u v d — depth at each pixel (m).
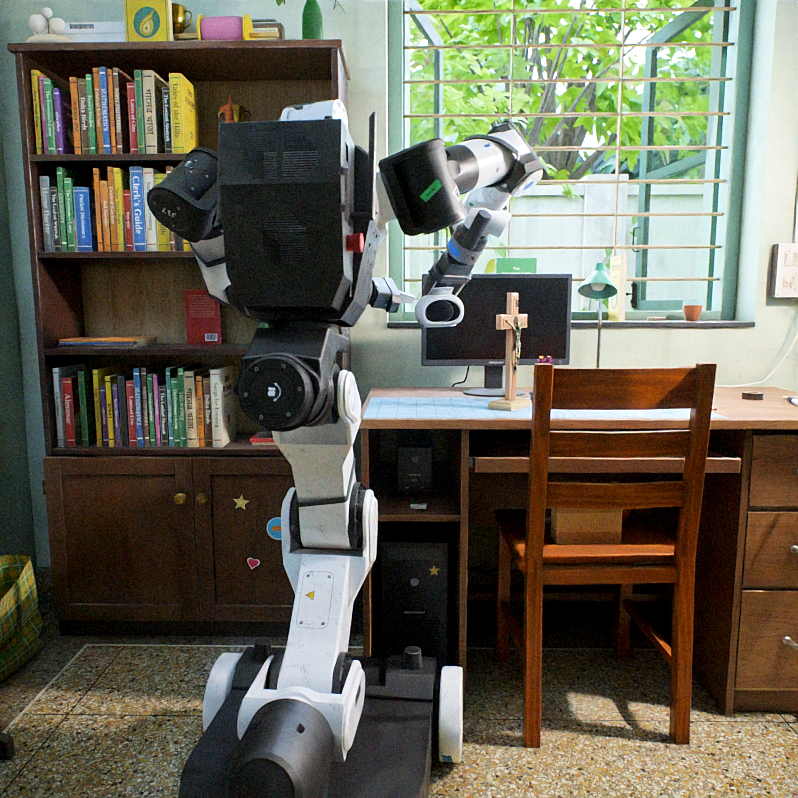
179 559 2.045
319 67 1.987
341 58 1.914
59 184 1.938
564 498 1.512
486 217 1.588
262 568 2.043
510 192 1.396
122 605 2.061
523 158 1.323
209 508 2.012
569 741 1.595
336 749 1.171
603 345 2.220
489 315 1.972
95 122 1.920
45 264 1.985
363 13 2.093
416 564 1.744
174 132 1.908
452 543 1.964
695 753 1.551
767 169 2.131
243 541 2.032
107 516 2.031
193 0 2.098
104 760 1.532
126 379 2.033
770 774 1.481
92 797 1.417
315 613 1.351
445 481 1.958
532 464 1.484
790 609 1.649
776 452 1.595
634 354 2.221
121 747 1.577
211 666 1.929
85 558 2.051
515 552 1.641
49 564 2.370
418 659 1.518
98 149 1.928
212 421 2.024
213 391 2.011
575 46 2.243
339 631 1.328
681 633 1.562
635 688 1.813
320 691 1.252
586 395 1.452
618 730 1.635
